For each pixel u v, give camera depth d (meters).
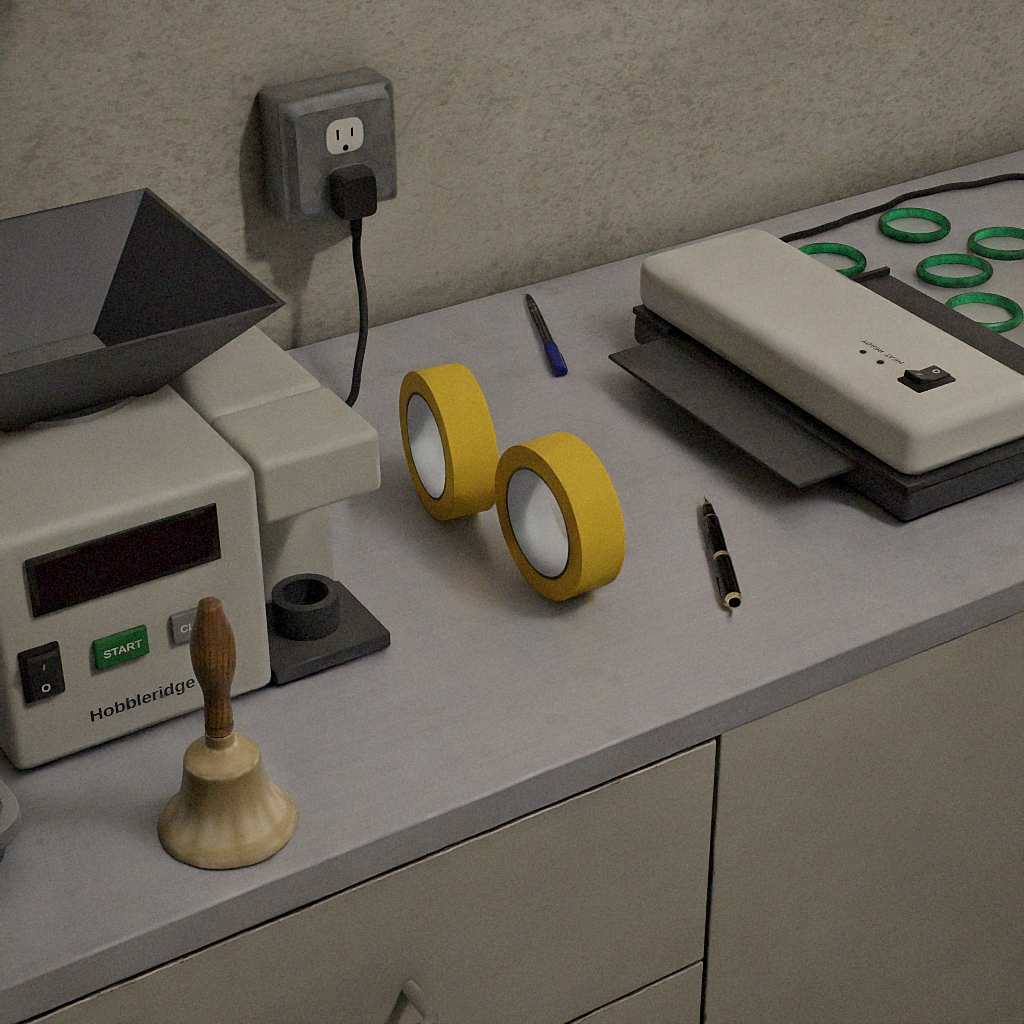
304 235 1.693
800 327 1.571
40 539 1.168
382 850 1.202
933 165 2.055
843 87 1.941
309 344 1.746
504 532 1.431
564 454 1.356
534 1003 1.347
